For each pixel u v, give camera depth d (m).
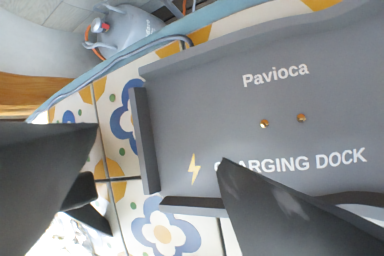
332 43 0.117
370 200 0.107
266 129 0.145
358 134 0.114
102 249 0.283
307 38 0.127
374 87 0.108
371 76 0.108
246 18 0.160
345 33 0.113
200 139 0.172
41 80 0.782
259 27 0.131
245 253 0.079
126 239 0.250
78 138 0.069
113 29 0.897
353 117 0.115
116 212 0.257
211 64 0.163
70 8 0.926
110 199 0.258
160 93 0.189
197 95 0.171
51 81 0.829
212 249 0.190
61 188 0.065
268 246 0.070
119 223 0.257
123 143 0.238
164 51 0.200
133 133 0.228
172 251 0.213
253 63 0.147
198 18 0.185
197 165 0.175
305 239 0.057
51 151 0.051
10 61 0.850
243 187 0.090
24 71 0.887
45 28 1.007
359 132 0.113
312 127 0.130
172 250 0.213
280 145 0.141
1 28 0.867
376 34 0.107
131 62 0.224
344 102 0.118
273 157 0.144
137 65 0.219
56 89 0.850
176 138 0.184
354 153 0.115
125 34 0.894
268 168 0.146
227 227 0.181
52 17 0.947
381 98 0.107
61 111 0.304
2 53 0.840
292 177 0.139
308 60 0.128
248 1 0.161
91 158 0.271
